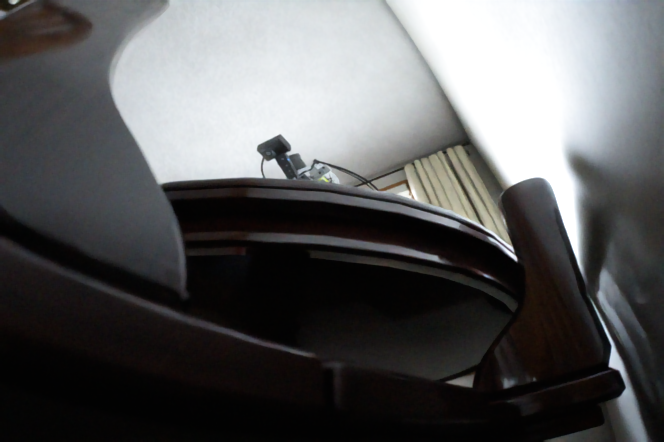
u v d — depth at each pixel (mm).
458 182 1723
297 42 1580
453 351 745
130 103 1822
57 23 153
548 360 350
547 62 330
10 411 80
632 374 491
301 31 1532
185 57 1619
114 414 107
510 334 398
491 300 536
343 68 1700
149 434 112
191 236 394
